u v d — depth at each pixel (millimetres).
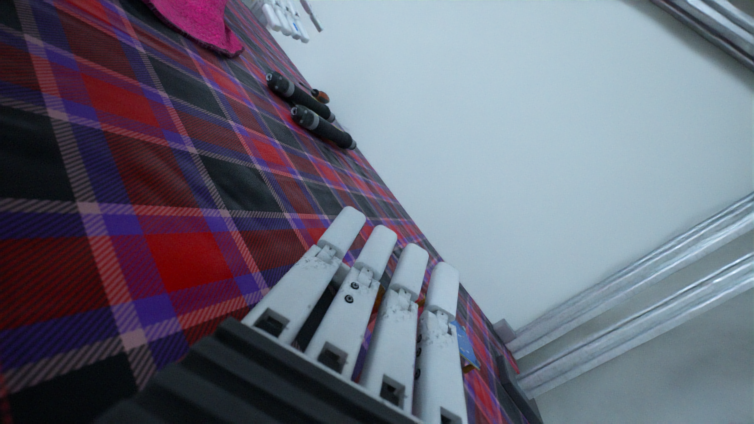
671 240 386
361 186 377
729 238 345
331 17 634
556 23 459
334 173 313
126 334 67
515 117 475
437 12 538
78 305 64
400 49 564
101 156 94
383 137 568
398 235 360
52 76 99
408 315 98
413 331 92
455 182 507
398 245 327
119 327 67
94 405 55
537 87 464
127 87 128
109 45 138
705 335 537
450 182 511
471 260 489
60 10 126
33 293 59
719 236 351
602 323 781
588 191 429
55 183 77
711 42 381
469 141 502
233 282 103
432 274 131
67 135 89
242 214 134
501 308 467
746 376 428
